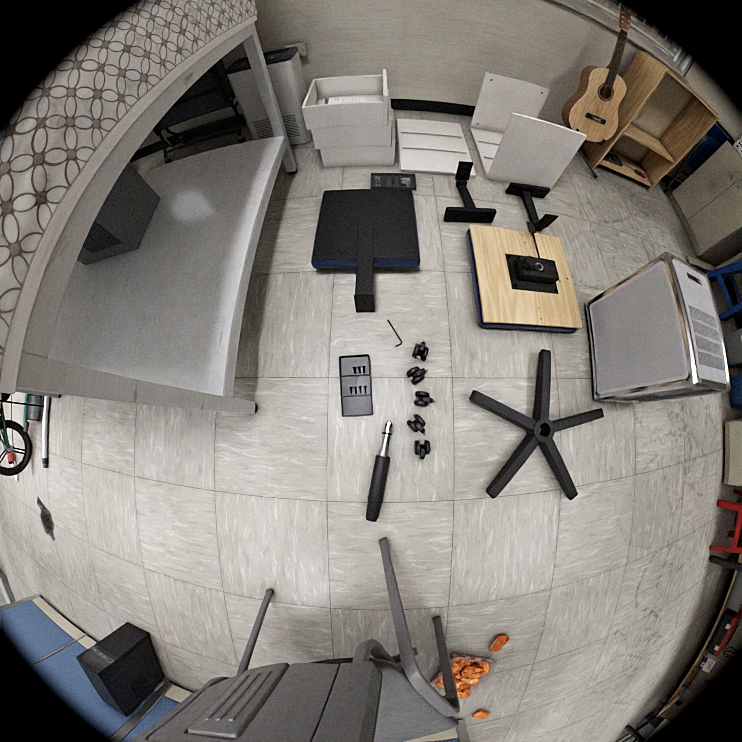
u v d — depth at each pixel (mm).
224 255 756
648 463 857
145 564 789
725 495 796
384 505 852
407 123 1155
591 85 652
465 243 1021
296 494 857
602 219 1073
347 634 761
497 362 934
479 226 959
